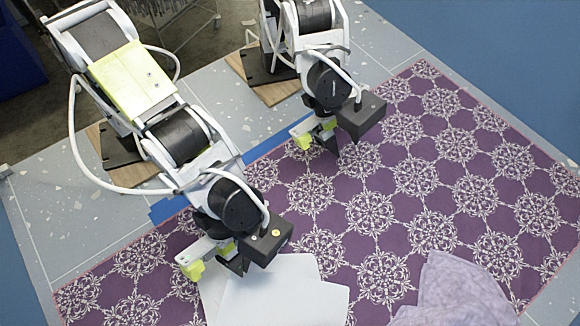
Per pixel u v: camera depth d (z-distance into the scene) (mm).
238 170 439
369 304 604
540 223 678
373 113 511
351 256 645
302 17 479
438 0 807
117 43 400
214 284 583
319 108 573
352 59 898
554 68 678
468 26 781
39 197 702
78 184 717
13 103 1961
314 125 582
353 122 506
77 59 381
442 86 852
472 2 742
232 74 870
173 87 414
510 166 741
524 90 754
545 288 617
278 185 717
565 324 588
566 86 677
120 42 401
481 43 777
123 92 393
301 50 484
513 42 717
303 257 609
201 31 2260
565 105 699
